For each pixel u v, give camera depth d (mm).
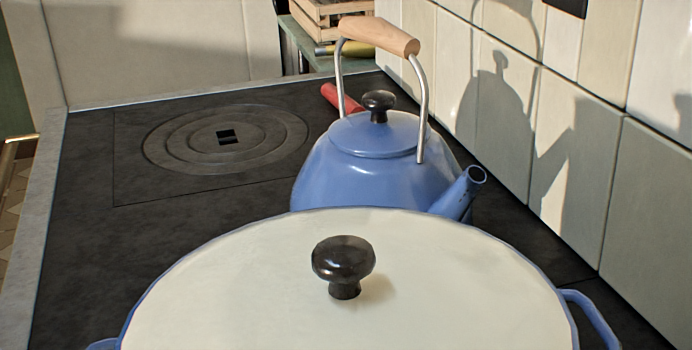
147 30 2654
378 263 371
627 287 594
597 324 381
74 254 699
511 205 759
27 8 2492
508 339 326
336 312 335
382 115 645
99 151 914
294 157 880
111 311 616
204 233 726
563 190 669
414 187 616
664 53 502
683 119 495
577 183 643
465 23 817
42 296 639
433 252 382
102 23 2599
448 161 650
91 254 698
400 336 320
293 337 322
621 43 547
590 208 629
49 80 2626
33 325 602
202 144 929
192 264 395
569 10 601
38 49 2565
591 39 584
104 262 684
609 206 600
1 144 2794
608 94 575
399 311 335
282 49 2862
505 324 334
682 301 529
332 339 319
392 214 434
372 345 315
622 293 602
